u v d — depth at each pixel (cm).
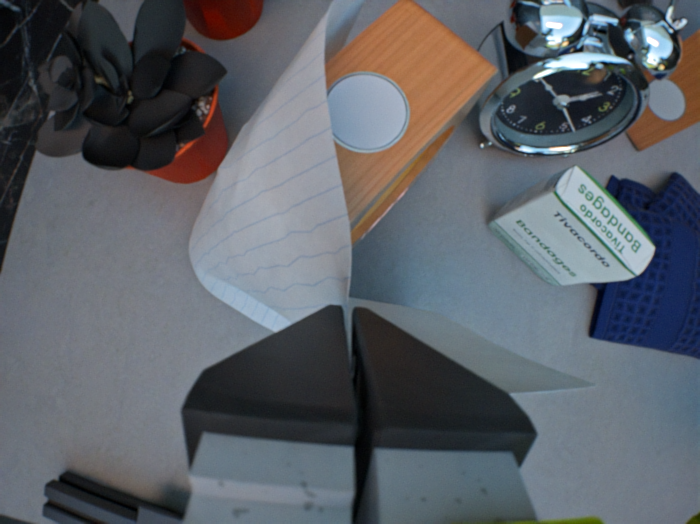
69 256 29.8
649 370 30.3
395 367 7.9
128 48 19.5
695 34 20.7
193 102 23.2
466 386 7.3
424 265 30.5
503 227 28.5
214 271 22.0
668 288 27.0
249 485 5.2
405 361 8.2
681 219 28.1
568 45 19.0
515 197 28.0
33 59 26.8
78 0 29.1
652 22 18.2
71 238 30.0
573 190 20.5
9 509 28.0
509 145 29.0
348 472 5.5
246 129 15.3
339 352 8.3
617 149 31.7
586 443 29.7
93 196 30.3
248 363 7.3
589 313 30.5
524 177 31.2
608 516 29.3
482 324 30.3
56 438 28.7
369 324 10.3
